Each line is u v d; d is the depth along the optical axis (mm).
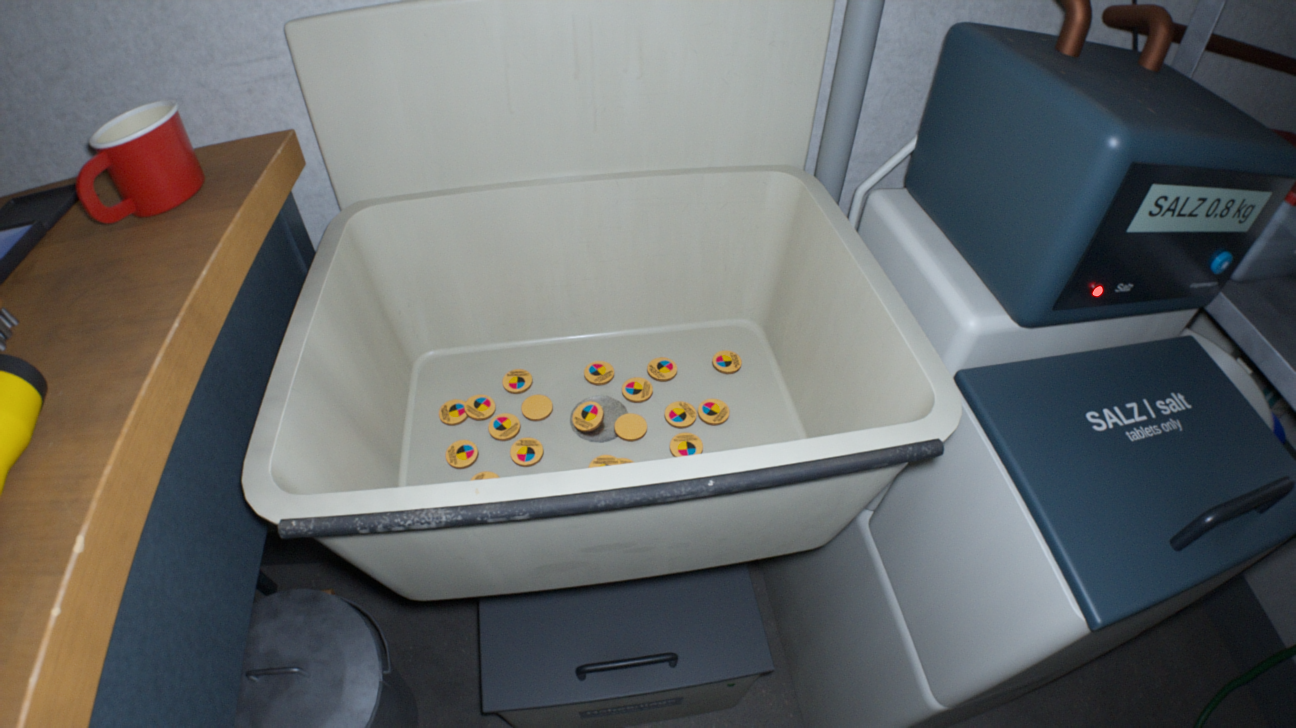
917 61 537
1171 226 348
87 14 357
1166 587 317
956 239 479
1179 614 988
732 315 692
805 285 573
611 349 663
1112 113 307
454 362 645
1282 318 454
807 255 565
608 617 773
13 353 280
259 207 414
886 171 539
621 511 366
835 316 517
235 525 368
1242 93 592
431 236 562
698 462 341
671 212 591
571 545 401
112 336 292
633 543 416
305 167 516
